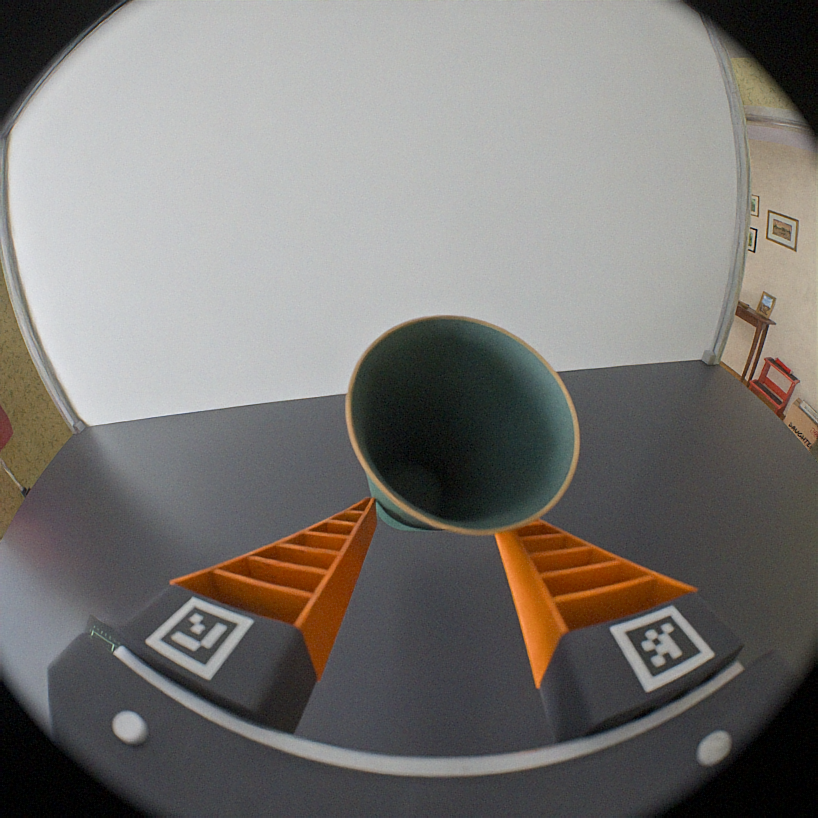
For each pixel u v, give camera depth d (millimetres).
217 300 381
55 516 257
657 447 303
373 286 390
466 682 149
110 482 340
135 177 238
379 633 191
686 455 279
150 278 341
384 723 126
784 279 833
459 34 172
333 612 64
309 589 68
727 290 360
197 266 346
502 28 157
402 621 198
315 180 300
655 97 174
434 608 205
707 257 333
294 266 366
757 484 196
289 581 69
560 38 151
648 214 309
